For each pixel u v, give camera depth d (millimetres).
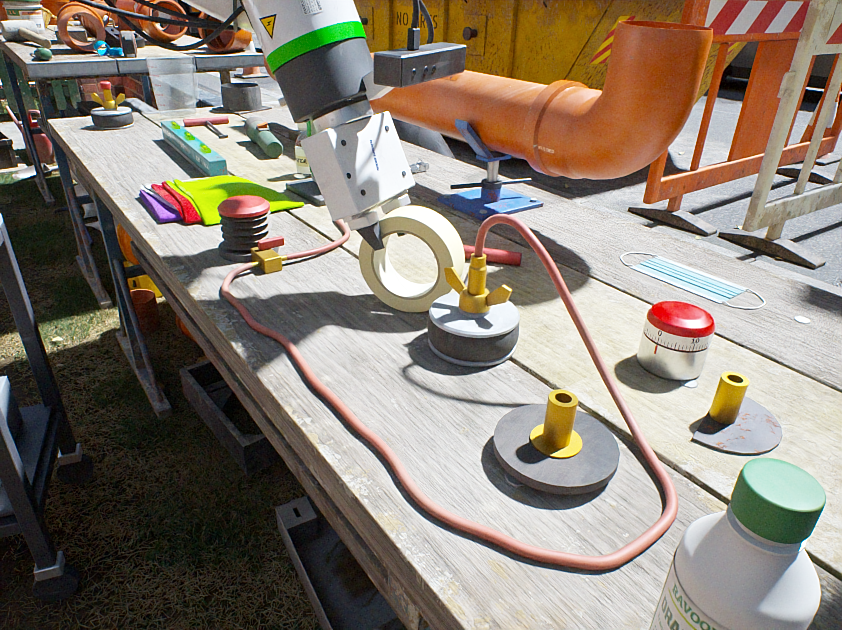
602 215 996
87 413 1540
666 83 682
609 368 593
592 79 3339
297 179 1136
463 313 599
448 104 973
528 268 800
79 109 2840
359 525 446
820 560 398
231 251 801
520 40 3388
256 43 10877
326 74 575
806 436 508
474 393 551
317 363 588
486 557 392
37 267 2309
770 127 3158
